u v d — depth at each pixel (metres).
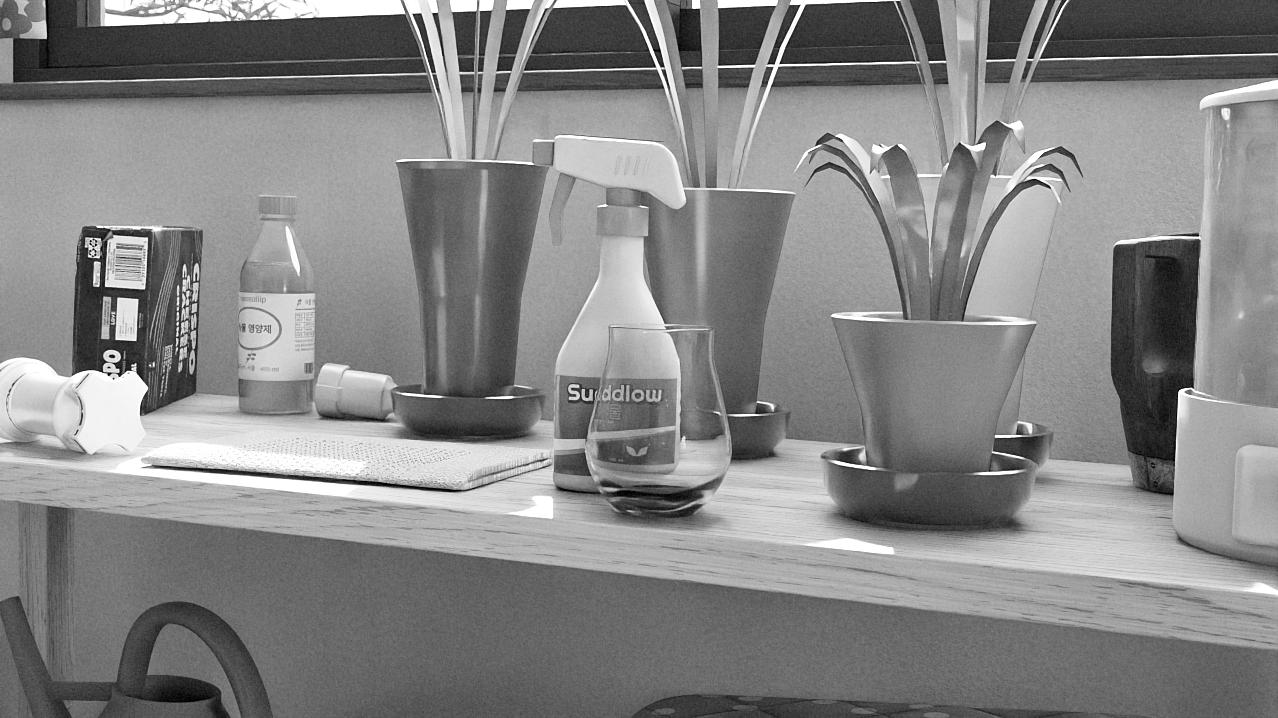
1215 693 1.354
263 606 1.759
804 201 1.481
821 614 1.495
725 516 0.979
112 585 1.846
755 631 1.523
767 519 0.972
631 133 1.550
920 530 0.947
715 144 1.240
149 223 1.798
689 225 1.220
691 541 0.921
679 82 1.236
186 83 1.729
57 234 1.854
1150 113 1.352
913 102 1.435
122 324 1.421
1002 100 1.402
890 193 1.161
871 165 0.917
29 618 1.686
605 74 1.525
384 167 1.667
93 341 1.422
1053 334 1.394
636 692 1.578
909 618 1.460
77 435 1.145
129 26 1.874
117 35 1.882
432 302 1.329
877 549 0.884
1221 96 0.895
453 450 1.165
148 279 1.421
